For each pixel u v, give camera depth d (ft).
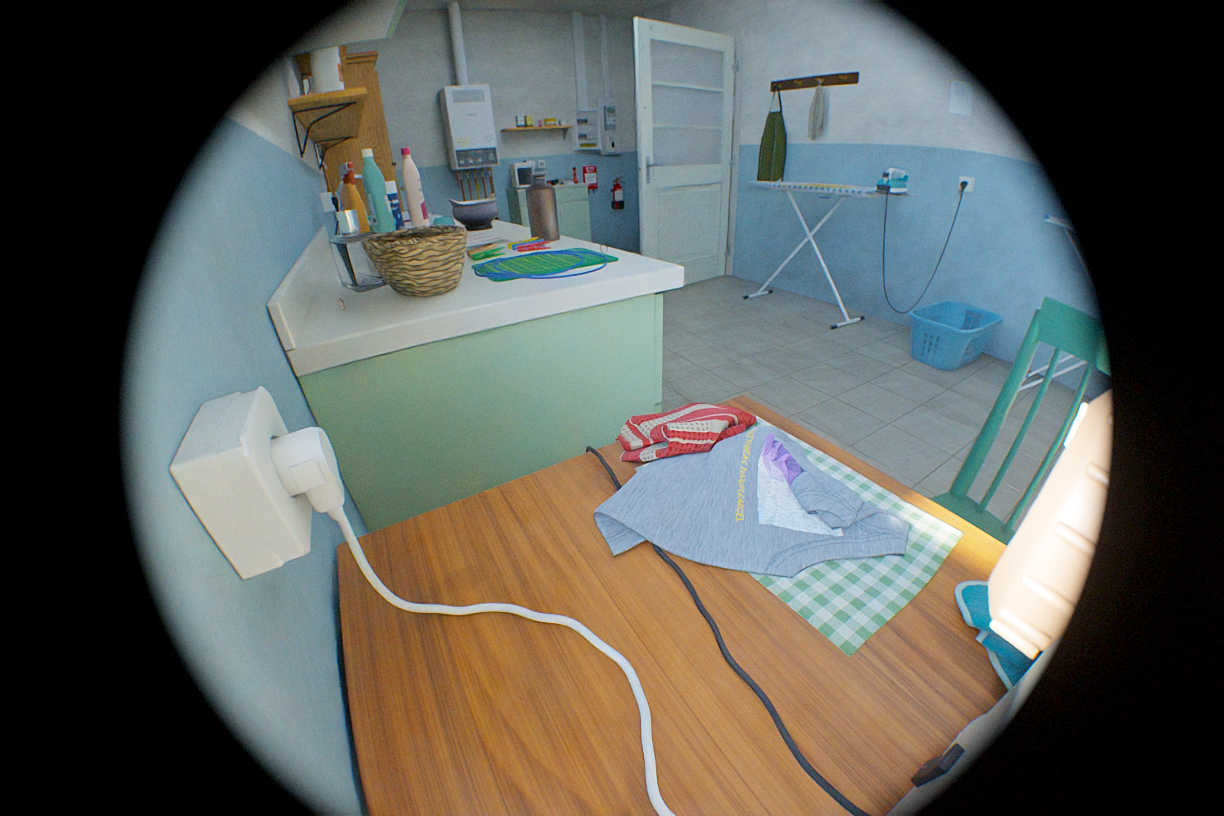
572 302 2.116
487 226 4.274
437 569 1.269
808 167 10.345
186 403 0.707
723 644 1.013
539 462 2.487
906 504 1.386
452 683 0.969
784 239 11.750
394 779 0.780
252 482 0.661
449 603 1.165
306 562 1.106
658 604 1.138
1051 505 0.269
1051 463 5.085
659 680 0.962
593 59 13.807
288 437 0.780
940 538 1.247
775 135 10.647
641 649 1.031
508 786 0.779
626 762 0.815
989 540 1.220
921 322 7.517
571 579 1.221
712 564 1.225
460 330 1.898
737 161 12.171
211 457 0.611
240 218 1.367
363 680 0.969
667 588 1.180
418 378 1.927
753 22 9.972
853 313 10.369
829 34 8.476
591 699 0.932
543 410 2.344
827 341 8.898
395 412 1.938
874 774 0.741
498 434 2.267
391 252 1.864
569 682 0.968
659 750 0.832
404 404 1.944
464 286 2.229
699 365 8.165
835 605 1.092
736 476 1.463
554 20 12.619
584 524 1.404
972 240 7.694
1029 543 0.280
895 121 8.128
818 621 1.057
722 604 1.126
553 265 2.500
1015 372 2.277
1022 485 4.797
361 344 1.710
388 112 11.679
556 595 1.177
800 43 9.179
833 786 0.736
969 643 0.951
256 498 0.675
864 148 8.949
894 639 0.993
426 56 11.442
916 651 0.958
